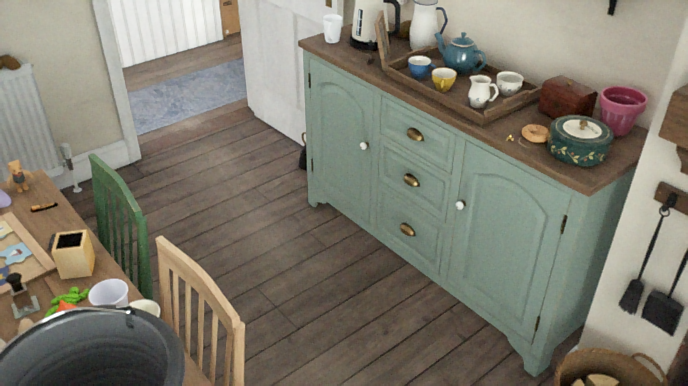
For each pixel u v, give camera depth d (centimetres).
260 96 380.1
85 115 324.0
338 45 266.0
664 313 187.5
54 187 204.4
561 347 245.8
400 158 249.0
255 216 313.0
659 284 189.7
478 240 230.3
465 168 220.9
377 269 281.8
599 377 201.8
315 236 300.5
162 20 455.9
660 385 191.6
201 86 428.1
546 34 228.4
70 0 293.5
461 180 224.8
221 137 374.7
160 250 164.8
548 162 192.8
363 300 266.3
